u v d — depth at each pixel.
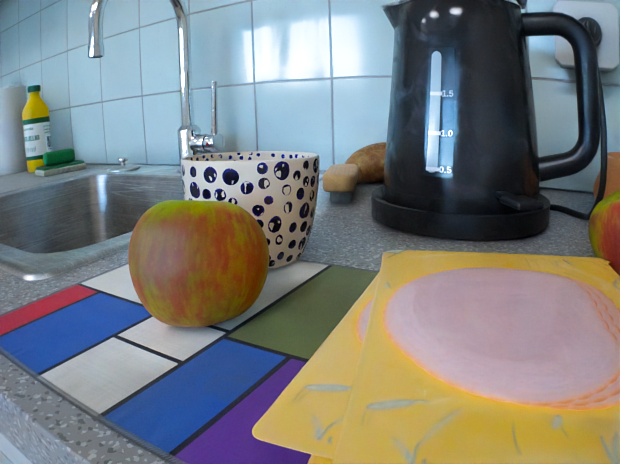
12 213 0.734
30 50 1.129
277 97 0.772
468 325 0.192
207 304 0.221
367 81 0.686
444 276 0.249
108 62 0.963
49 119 1.046
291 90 0.755
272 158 0.381
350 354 0.195
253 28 0.758
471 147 0.372
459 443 0.130
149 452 0.152
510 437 0.129
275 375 0.201
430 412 0.146
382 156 0.622
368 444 0.133
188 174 0.306
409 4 0.385
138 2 0.874
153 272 0.217
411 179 0.405
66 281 0.318
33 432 0.167
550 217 0.450
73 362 0.209
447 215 0.379
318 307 0.268
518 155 0.377
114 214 0.886
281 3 0.718
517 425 0.134
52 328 0.244
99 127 1.032
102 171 0.911
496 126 0.367
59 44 1.047
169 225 0.219
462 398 0.152
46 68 1.101
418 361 0.175
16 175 1.020
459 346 0.176
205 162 0.292
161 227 0.220
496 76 0.360
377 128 0.700
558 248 0.354
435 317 0.202
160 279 0.216
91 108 1.032
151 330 0.244
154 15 0.860
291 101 0.761
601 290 0.228
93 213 0.888
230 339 0.234
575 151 0.395
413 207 0.409
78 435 0.158
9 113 1.026
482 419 0.139
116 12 0.913
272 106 0.781
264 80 0.775
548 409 0.140
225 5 0.772
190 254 0.215
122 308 0.271
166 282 0.216
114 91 0.974
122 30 0.917
